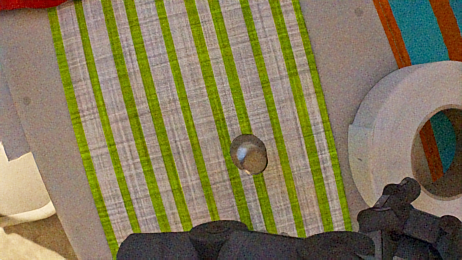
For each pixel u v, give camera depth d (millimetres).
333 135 362
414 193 281
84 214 354
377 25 359
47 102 346
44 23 342
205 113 353
